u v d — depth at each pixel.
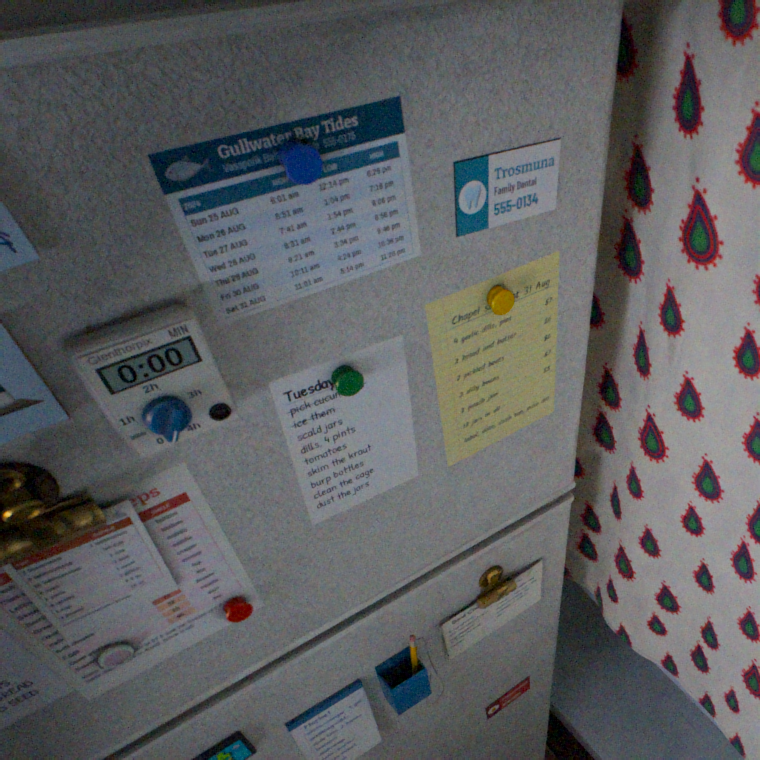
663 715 1.771
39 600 0.477
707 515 0.844
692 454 0.795
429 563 0.781
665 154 0.609
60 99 0.320
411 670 0.911
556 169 0.534
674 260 0.655
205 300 0.424
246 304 0.442
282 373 0.493
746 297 0.631
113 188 0.356
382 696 0.911
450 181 0.482
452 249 0.520
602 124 0.537
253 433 0.510
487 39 0.434
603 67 0.503
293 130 0.394
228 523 0.550
